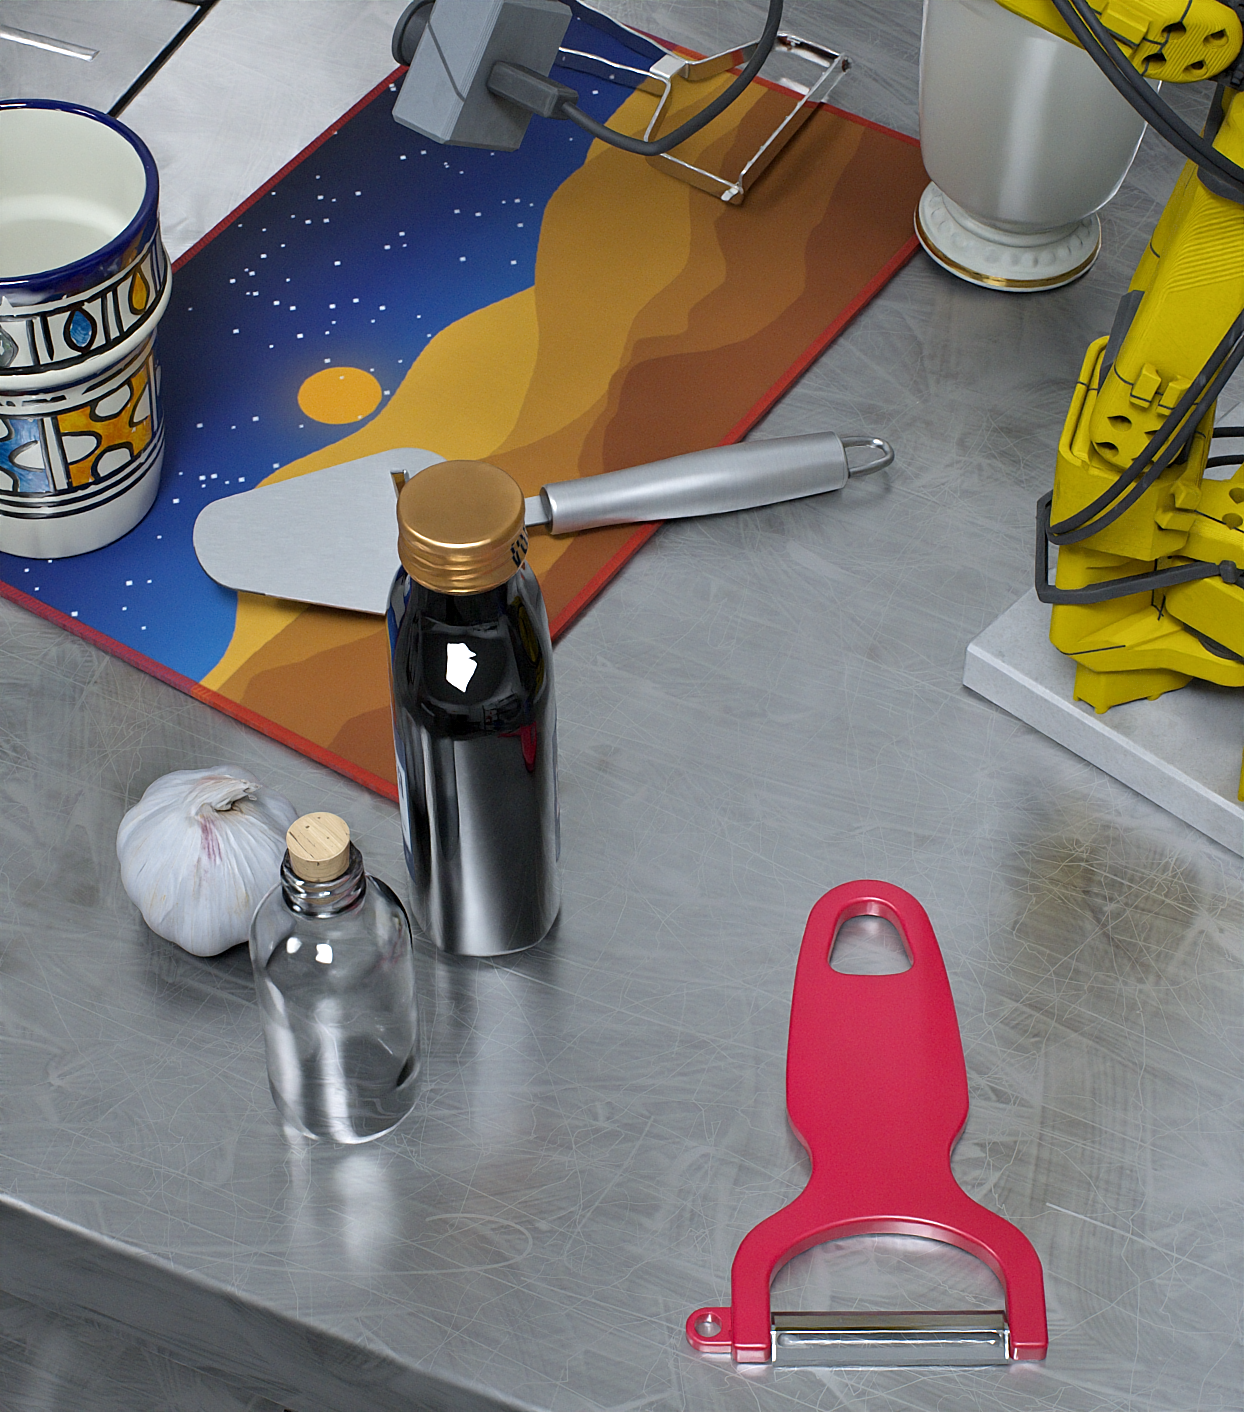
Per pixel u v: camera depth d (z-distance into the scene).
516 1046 0.902
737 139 1.153
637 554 1.025
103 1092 0.894
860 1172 0.863
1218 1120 0.881
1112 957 0.918
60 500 1.001
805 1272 0.852
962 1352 0.832
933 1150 0.868
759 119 1.160
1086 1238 0.857
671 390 1.069
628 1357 0.837
